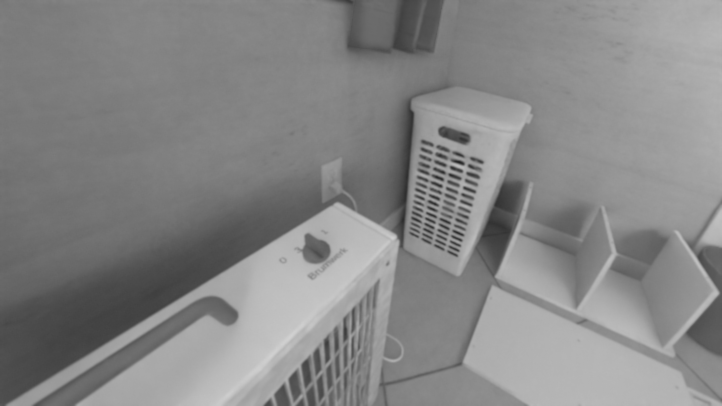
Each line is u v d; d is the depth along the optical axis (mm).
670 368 596
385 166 896
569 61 893
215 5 325
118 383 139
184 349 166
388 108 810
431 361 601
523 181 1087
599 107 877
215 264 424
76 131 237
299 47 470
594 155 921
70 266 253
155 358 157
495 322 708
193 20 308
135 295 320
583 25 841
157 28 277
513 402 527
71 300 259
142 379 144
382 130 816
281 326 197
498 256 991
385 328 393
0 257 206
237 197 436
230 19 348
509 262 942
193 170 358
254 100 421
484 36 1027
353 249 295
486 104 836
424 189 832
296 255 271
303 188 581
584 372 585
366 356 360
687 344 674
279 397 237
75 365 142
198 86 336
